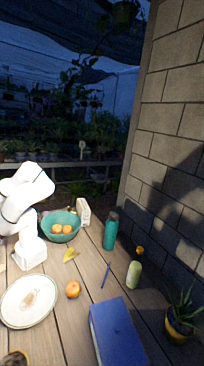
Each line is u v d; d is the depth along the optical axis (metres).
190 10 0.922
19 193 0.548
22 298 0.655
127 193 1.563
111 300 0.623
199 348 0.582
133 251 1.388
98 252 0.935
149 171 1.294
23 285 0.699
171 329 0.560
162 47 1.099
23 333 0.559
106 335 0.520
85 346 0.548
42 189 0.615
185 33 0.958
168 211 1.168
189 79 0.960
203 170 0.934
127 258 0.921
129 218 1.569
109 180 3.911
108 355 0.477
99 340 0.507
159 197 1.229
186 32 0.952
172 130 1.086
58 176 3.564
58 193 3.147
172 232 1.154
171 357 0.550
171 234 1.163
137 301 0.707
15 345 0.528
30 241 0.780
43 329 0.576
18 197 0.546
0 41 5.194
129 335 0.528
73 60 4.371
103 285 0.755
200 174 0.951
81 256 0.894
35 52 5.735
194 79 0.935
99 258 0.897
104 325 0.545
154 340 0.587
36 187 0.597
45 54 5.884
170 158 1.117
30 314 0.608
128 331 0.538
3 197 0.674
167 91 1.094
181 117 1.023
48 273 0.775
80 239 1.014
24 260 0.763
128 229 1.597
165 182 1.170
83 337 0.569
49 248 0.916
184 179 1.041
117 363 0.464
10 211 0.570
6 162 2.005
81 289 0.724
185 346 0.582
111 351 0.486
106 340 0.509
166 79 1.093
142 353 0.491
